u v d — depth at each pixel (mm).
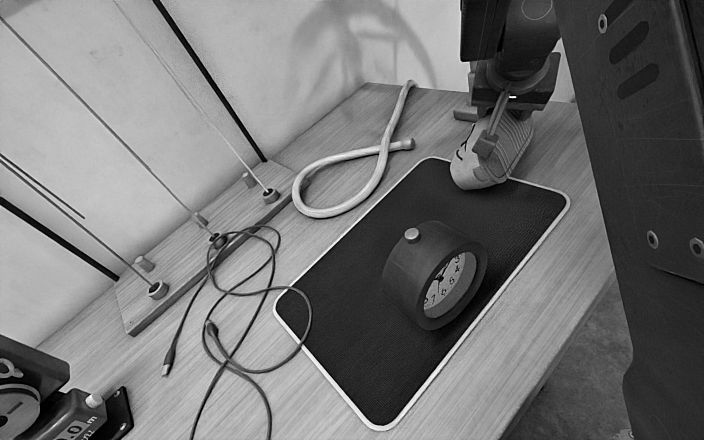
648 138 68
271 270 574
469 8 265
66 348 642
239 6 691
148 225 735
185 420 442
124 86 622
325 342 439
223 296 570
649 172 70
